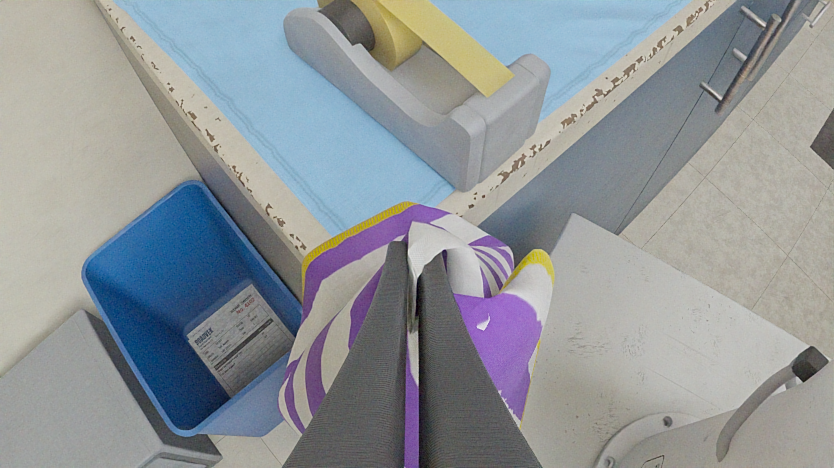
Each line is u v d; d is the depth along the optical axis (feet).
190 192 3.094
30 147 2.156
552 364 1.352
